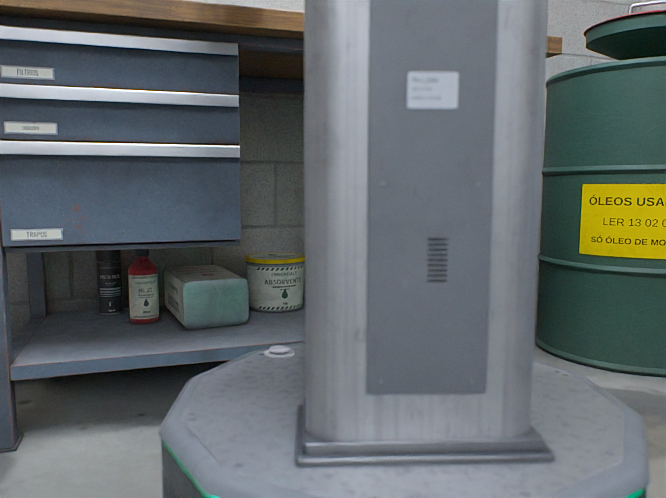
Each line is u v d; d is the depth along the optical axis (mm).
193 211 1194
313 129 536
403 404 556
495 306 549
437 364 550
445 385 553
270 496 501
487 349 553
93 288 1660
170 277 1529
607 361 1625
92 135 1119
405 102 521
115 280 1555
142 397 1422
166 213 1178
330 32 516
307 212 555
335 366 550
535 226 552
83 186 1123
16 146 1053
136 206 1158
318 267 546
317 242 544
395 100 520
